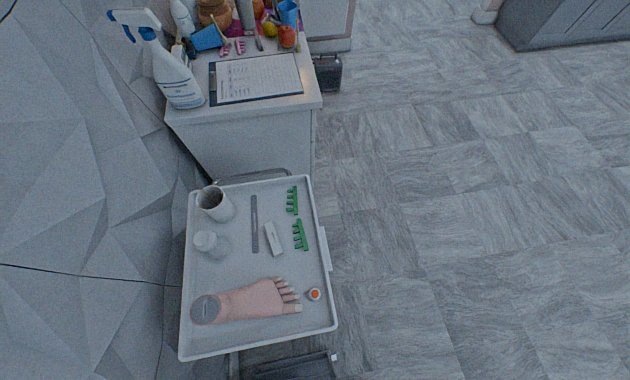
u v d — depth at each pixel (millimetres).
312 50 2180
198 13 867
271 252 621
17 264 337
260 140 898
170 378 635
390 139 1768
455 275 1330
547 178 1627
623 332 1212
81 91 488
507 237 1434
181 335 509
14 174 356
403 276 1325
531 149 1739
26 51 390
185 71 647
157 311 627
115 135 552
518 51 2272
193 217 652
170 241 739
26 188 373
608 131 1825
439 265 1354
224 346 524
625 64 2199
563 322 1230
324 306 564
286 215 668
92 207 457
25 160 369
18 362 324
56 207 400
